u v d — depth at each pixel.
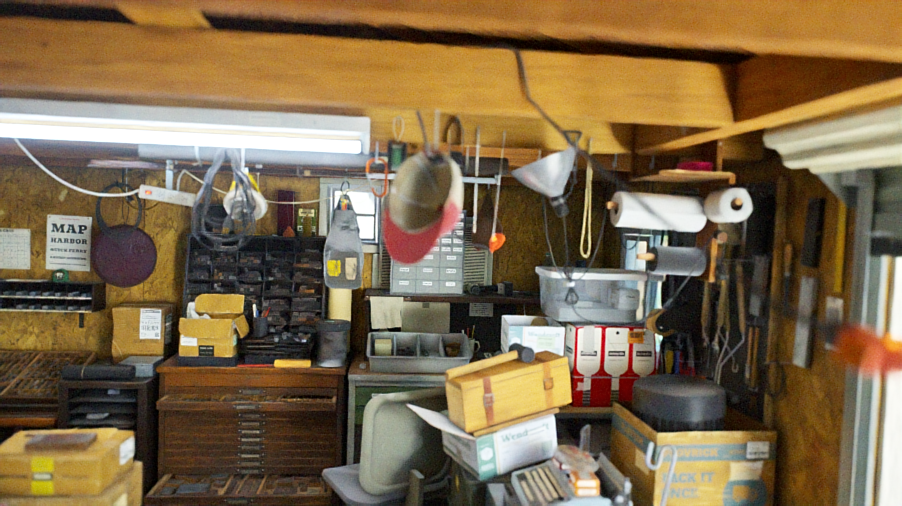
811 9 0.818
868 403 1.636
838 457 1.768
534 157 2.644
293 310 3.332
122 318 3.225
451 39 3.229
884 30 0.830
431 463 2.527
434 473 2.548
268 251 3.399
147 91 1.320
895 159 1.334
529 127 2.020
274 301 3.339
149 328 3.241
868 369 0.599
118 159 2.921
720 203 1.873
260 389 3.043
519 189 3.667
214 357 3.018
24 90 1.863
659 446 1.939
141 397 2.922
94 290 3.322
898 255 1.517
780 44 0.825
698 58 2.454
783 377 1.943
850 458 1.638
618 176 3.312
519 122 2.016
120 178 3.443
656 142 1.876
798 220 1.972
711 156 2.011
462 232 3.397
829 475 1.801
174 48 1.321
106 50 1.307
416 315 3.584
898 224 1.523
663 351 2.809
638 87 1.425
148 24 1.305
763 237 2.069
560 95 1.408
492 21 0.779
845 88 1.103
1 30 1.285
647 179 2.022
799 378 1.943
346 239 2.566
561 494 1.810
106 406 2.988
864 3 0.825
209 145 1.990
